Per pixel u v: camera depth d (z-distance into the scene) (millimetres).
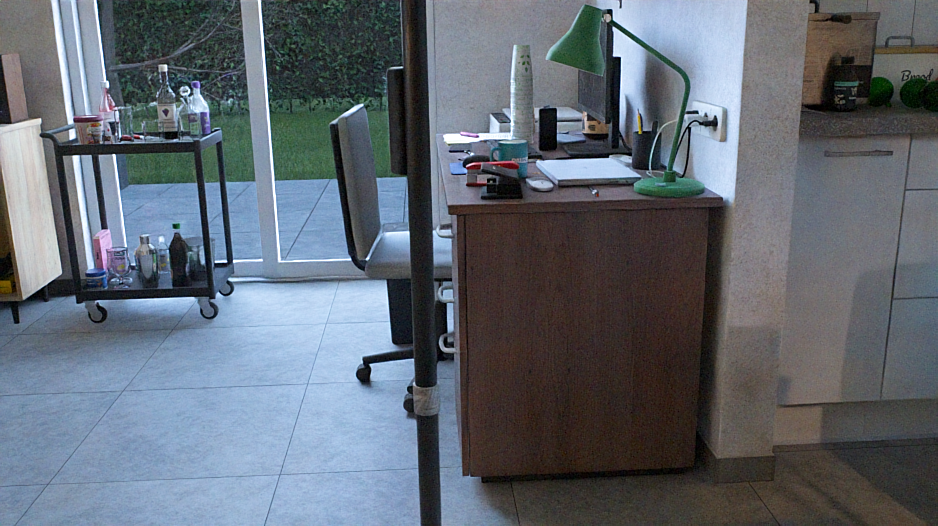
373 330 3361
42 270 3634
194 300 3778
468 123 3811
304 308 3642
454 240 2163
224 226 3764
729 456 2180
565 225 2029
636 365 2135
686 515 2056
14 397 2795
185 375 2952
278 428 2547
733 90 1991
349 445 2435
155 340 3294
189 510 2116
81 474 2298
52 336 3357
